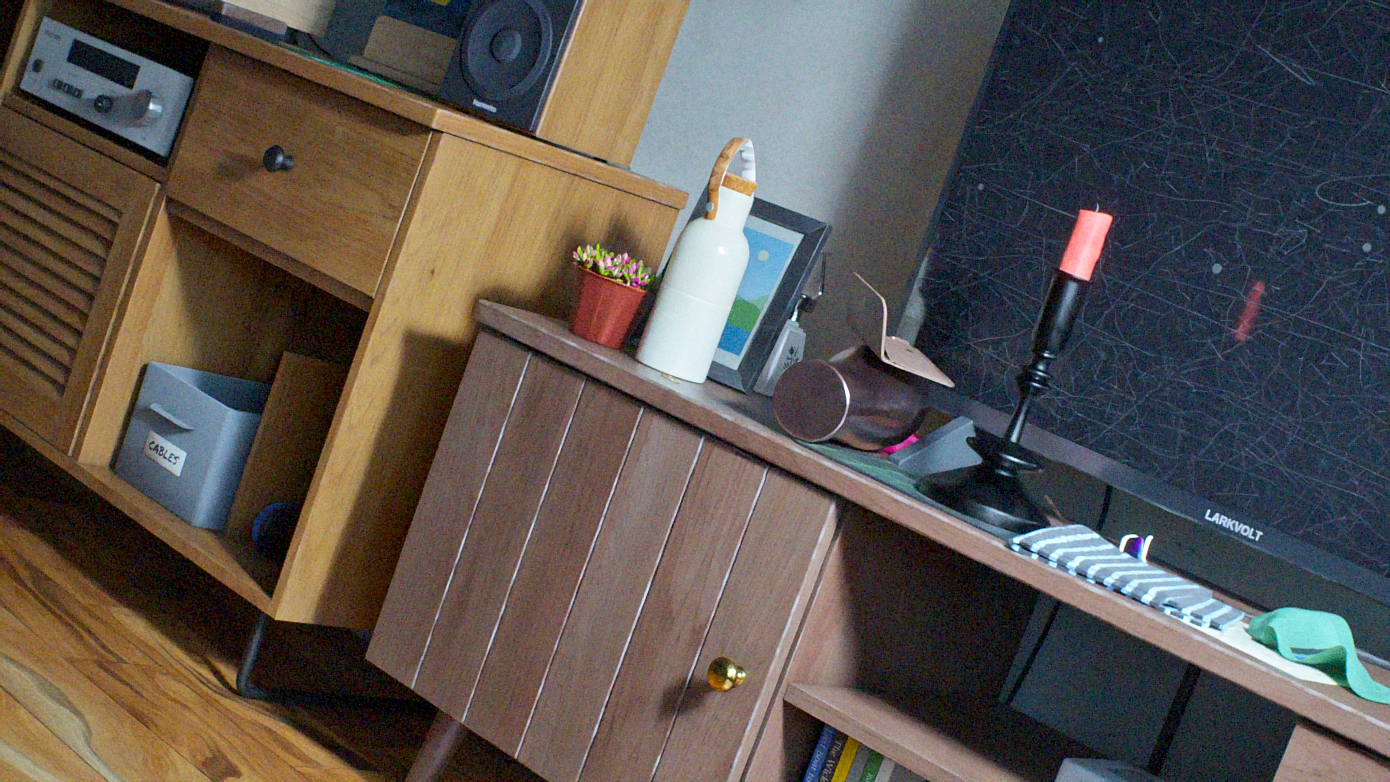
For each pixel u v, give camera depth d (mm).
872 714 2168
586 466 2350
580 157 2723
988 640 2411
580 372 2384
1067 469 2548
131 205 2945
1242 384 2189
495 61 2709
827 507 2144
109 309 2940
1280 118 2204
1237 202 2222
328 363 2879
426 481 2500
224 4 2904
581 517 2343
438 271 2632
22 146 3149
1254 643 1953
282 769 2520
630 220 2830
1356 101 2153
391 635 2499
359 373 2598
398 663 2485
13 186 3153
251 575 2714
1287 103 2202
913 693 2337
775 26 2928
